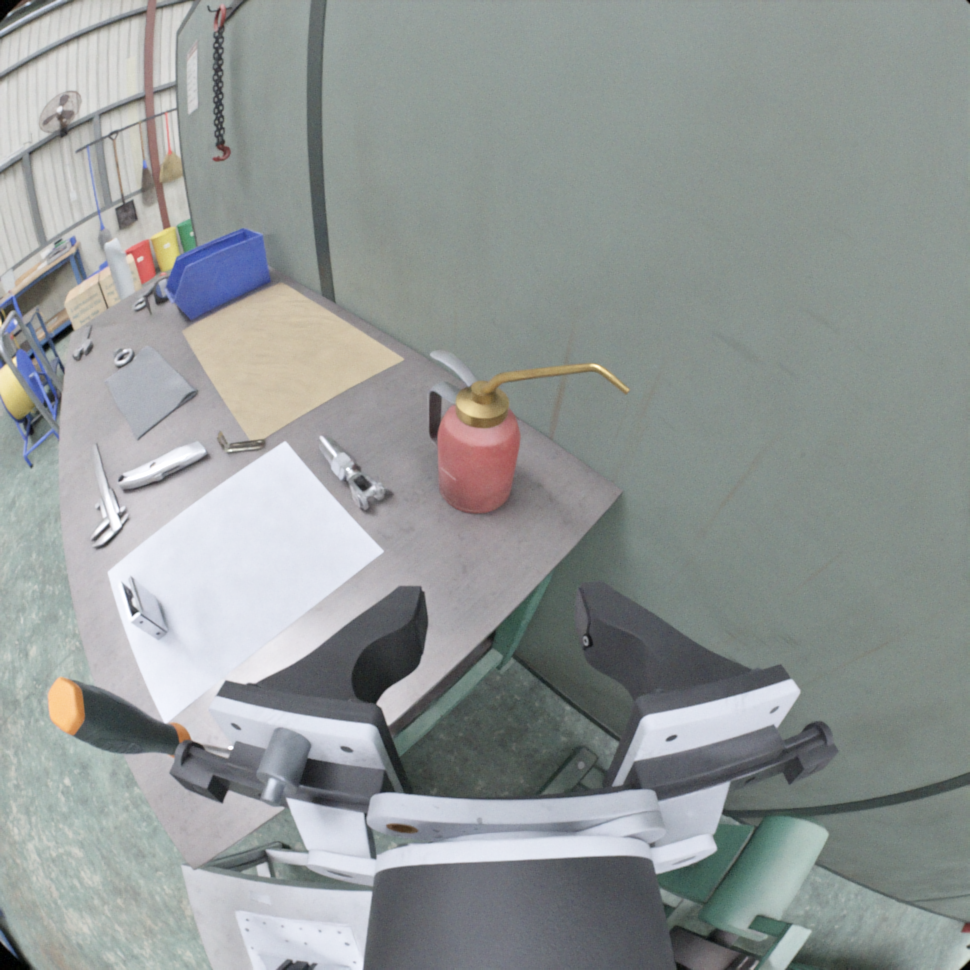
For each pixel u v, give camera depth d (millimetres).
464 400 359
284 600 347
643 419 399
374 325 656
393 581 375
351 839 58
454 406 381
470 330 503
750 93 143
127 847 470
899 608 251
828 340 221
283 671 95
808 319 226
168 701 257
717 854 418
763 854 317
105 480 393
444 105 307
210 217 1032
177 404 497
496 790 887
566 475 477
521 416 531
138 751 114
